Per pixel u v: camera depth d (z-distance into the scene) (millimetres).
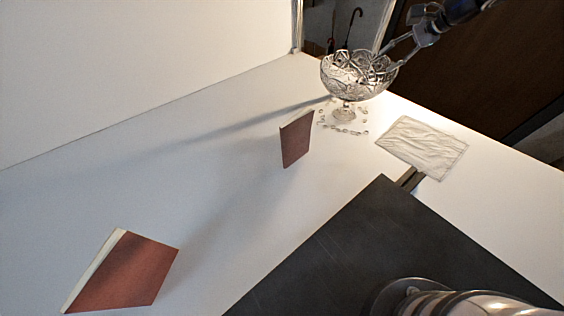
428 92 1375
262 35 899
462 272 335
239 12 775
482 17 987
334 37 1805
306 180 529
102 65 621
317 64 962
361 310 310
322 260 361
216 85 892
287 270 354
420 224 391
